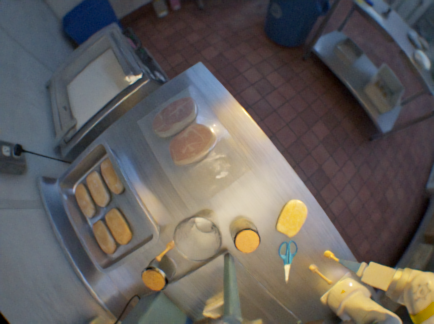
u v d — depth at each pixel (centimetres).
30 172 32.3
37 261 18.5
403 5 154.8
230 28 168.2
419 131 145.8
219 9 177.0
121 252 38.9
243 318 33.0
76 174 40.6
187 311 33.4
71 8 98.7
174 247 40.4
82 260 32.2
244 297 34.9
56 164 47.9
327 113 146.5
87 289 27.1
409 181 131.0
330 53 135.1
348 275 37.0
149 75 59.2
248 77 153.0
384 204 126.5
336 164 135.9
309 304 35.6
